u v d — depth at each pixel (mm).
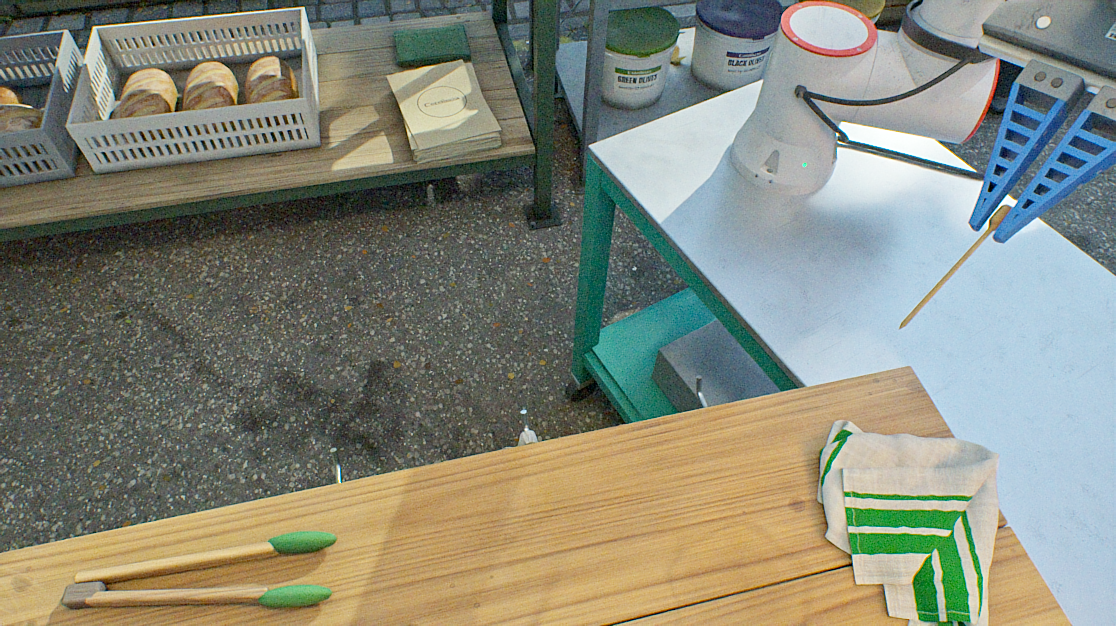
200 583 549
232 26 1836
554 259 1883
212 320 1742
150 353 1682
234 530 574
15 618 531
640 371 1426
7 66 1786
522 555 568
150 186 1645
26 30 2434
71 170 1638
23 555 559
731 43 1923
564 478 607
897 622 545
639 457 620
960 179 1046
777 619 544
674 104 2023
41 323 1725
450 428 1585
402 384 1649
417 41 1976
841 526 579
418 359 1690
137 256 1855
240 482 1500
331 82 1888
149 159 1658
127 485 1490
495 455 618
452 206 1988
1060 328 890
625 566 565
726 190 1021
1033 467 777
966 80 850
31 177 1624
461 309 1779
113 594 528
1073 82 327
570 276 1850
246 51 1959
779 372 871
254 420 1585
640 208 1007
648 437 631
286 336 1719
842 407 654
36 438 1548
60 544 564
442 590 551
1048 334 884
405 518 583
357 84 1885
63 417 1579
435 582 554
